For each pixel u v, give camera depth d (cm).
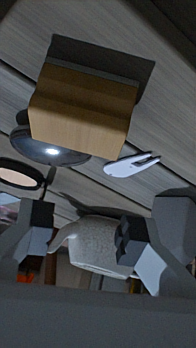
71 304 9.8
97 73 20.9
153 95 22.2
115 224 50.3
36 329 9.0
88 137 21.1
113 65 20.4
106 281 476.0
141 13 16.7
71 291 10.3
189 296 12.3
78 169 37.6
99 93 20.4
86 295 10.3
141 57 19.2
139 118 25.1
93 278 490.4
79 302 10.0
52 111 19.7
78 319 9.5
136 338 9.6
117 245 15.6
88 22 17.7
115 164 32.9
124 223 14.9
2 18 19.3
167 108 23.1
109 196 43.8
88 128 20.0
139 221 14.9
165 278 13.5
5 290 9.6
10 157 39.1
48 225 13.1
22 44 20.5
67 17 17.7
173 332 10.1
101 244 48.9
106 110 20.3
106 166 33.9
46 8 17.4
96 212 53.2
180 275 13.0
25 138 27.7
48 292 10.0
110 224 50.0
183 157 29.2
